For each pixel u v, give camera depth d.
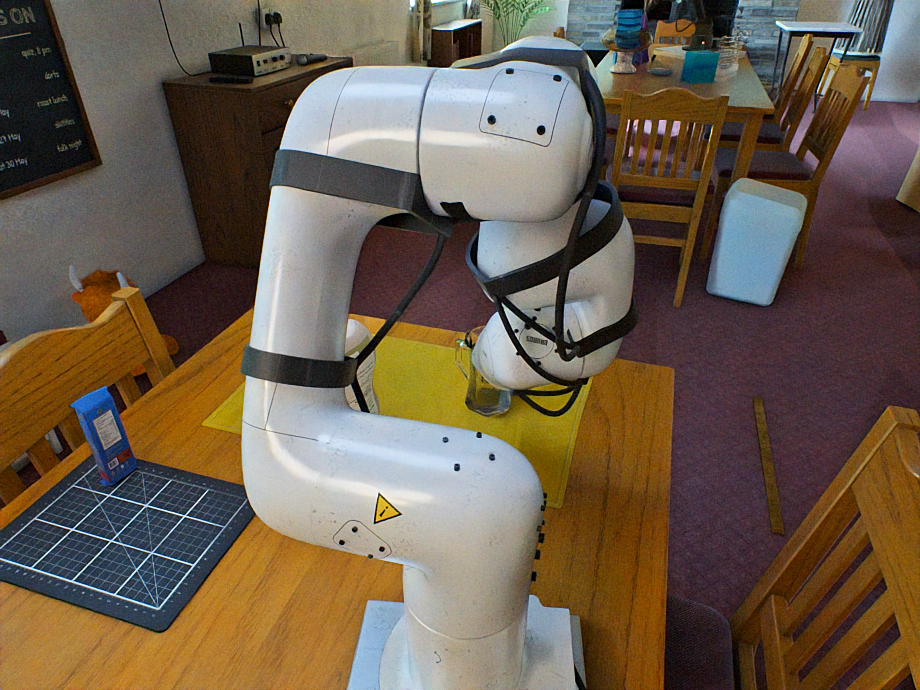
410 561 0.323
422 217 0.336
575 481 0.706
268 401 0.327
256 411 0.328
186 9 2.565
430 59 5.160
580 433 0.777
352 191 0.321
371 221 0.359
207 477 0.705
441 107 0.310
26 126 1.987
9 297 2.048
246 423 0.332
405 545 0.315
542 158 0.304
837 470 1.766
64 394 0.778
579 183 0.325
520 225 0.429
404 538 0.313
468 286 2.724
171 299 2.607
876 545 0.615
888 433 0.652
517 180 0.311
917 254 3.035
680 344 2.329
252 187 2.629
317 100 0.326
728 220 2.455
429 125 0.311
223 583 0.590
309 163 0.322
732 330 2.417
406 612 0.378
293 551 0.622
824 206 3.605
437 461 0.317
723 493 1.688
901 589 0.557
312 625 0.554
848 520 0.724
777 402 2.032
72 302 2.278
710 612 0.888
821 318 2.501
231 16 2.832
